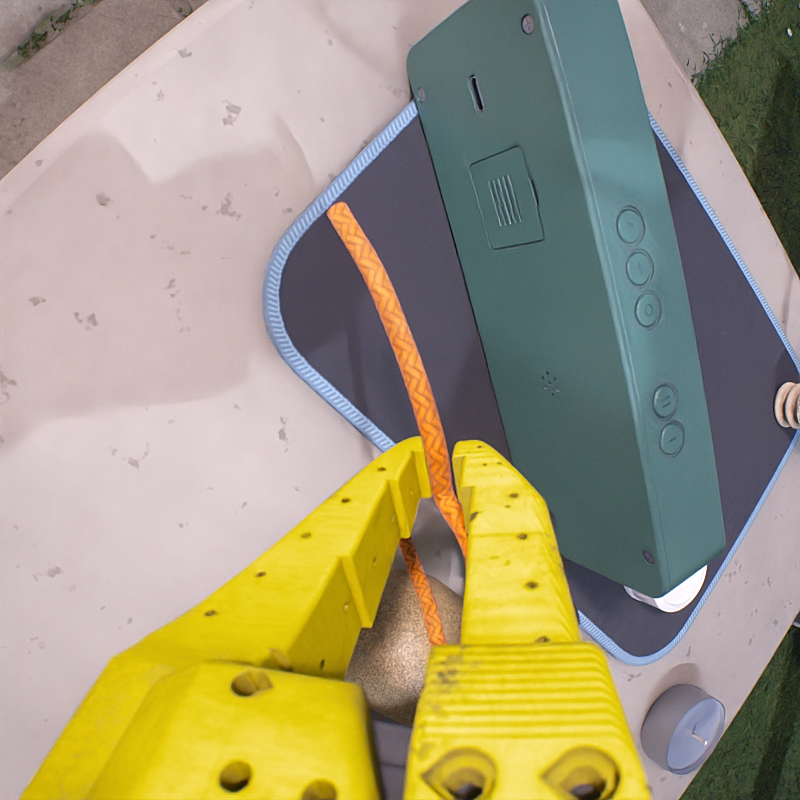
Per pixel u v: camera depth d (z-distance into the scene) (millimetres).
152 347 163
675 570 160
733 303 250
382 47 181
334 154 178
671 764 253
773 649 300
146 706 67
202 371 169
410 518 118
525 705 55
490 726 53
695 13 935
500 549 91
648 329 148
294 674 63
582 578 228
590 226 138
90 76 591
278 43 168
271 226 173
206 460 172
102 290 156
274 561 96
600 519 174
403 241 185
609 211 139
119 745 64
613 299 142
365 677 156
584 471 173
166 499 168
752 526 278
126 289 158
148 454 165
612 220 139
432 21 187
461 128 166
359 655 158
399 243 185
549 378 173
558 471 185
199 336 168
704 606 269
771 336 263
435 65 165
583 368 159
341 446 188
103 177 153
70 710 161
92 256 154
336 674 94
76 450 157
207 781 52
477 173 168
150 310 162
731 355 252
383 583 109
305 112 173
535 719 53
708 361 246
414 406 116
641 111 141
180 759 54
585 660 60
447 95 166
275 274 170
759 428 265
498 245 171
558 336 163
